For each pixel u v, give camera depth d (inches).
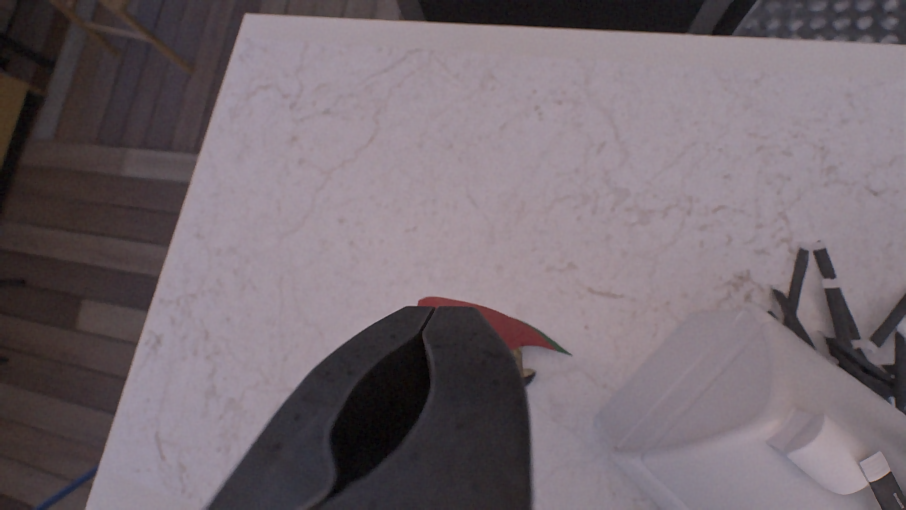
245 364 18.85
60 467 55.93
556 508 15.08
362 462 3.84
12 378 60.51
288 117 20.90
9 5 75.11
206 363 19.29
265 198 20.29
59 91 69.74
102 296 59.78
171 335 19.99
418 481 2.69
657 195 16.35
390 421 4.44
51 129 68.45
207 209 20.92
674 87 16.99
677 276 15.65
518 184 17.65
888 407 9.03
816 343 14.30
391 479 2.72
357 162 19.55
